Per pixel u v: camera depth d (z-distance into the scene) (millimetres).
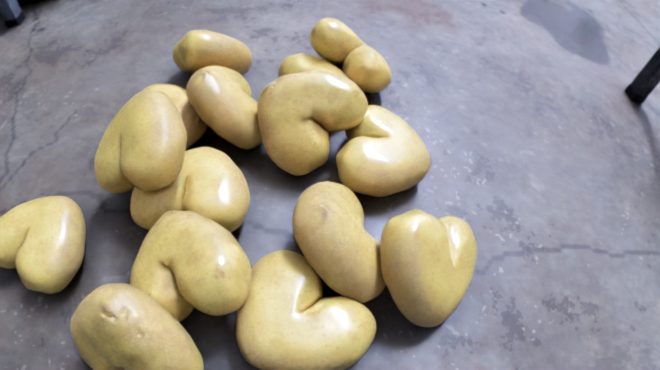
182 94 475
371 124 448
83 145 510
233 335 395
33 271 362
